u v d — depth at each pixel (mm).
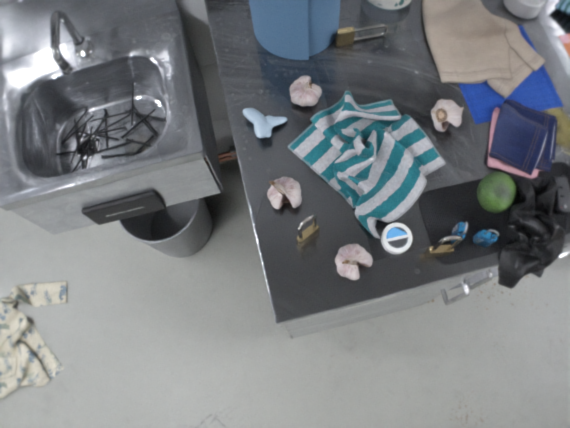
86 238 1760
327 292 787
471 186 826
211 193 1118
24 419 1566
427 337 1600
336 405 1549
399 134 840
